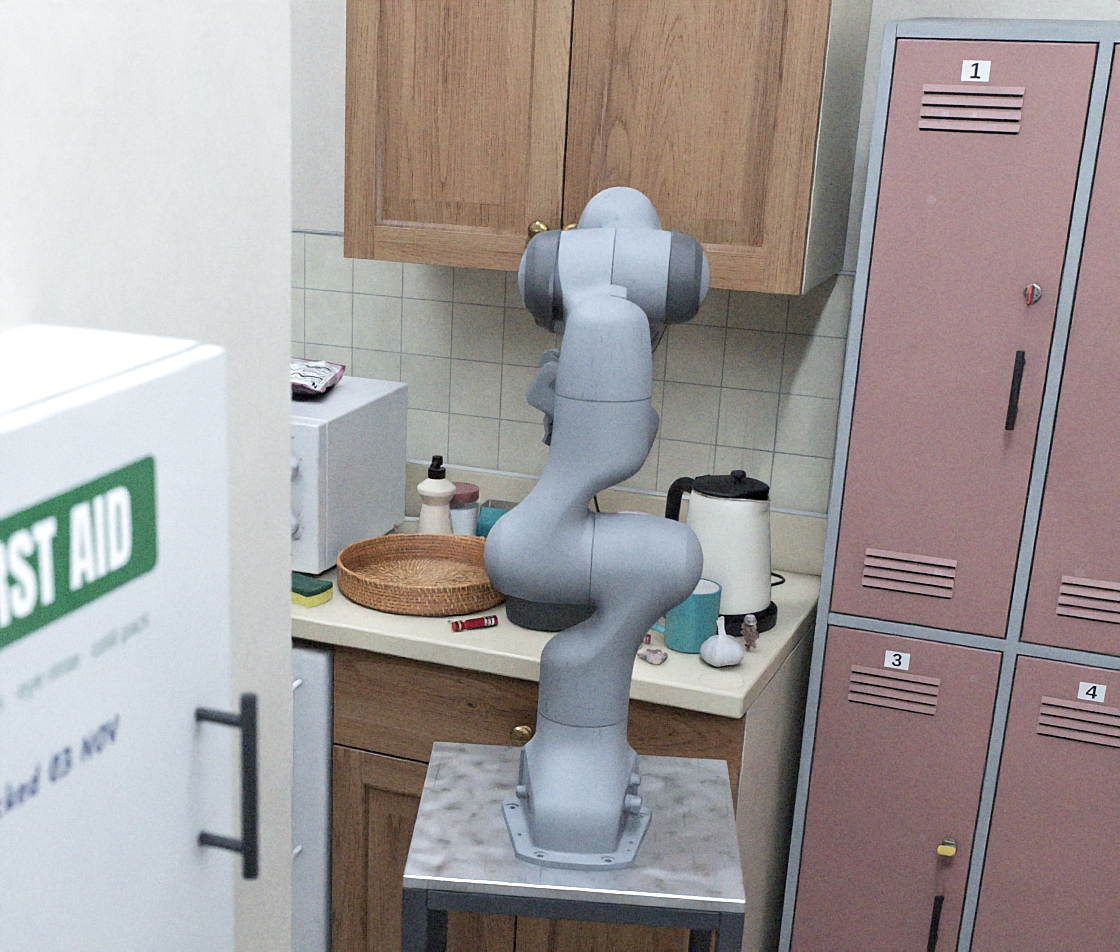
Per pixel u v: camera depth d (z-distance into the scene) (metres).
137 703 1.122
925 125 2.534
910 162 2.561
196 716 1.191
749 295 3.029
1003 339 2.583
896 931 2.959
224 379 1.148
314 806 3.045
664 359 3.132
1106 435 2.563
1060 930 2.833
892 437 2.699
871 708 2.852
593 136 2.768
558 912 2.127
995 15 2.733
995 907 2.869
